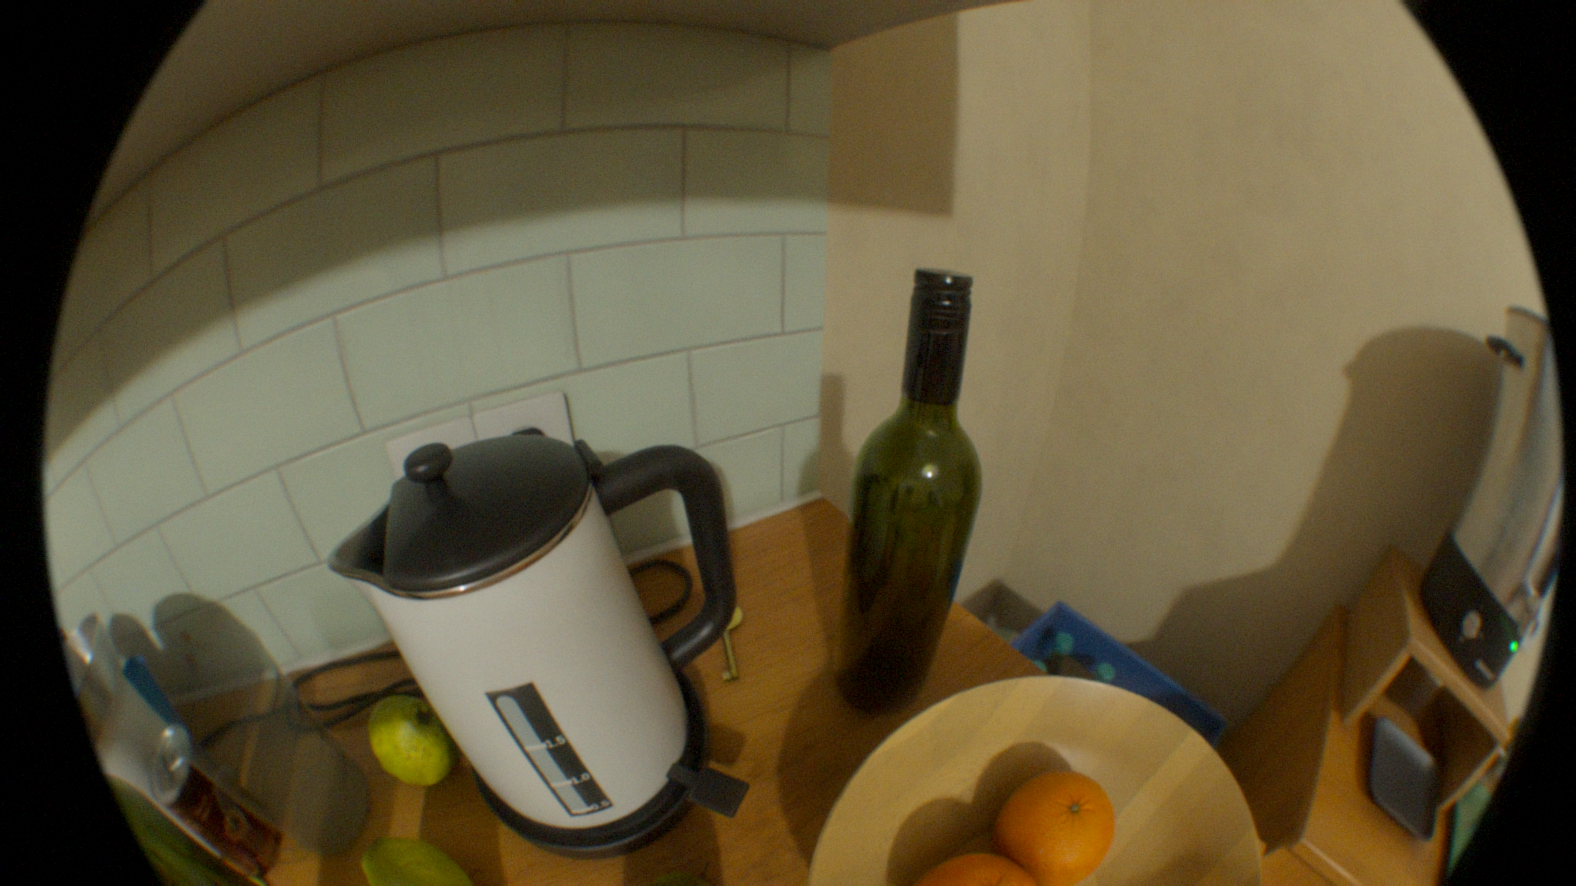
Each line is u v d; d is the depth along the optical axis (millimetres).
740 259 405
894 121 422
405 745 199
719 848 233
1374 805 130
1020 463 905
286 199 153
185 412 139
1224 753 559
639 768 219
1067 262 718
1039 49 468
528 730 167
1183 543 698
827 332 503
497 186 261
